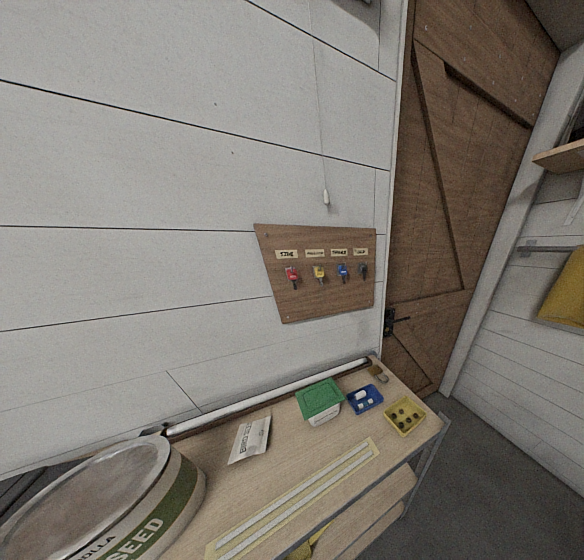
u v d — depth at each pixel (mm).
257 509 294
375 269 541
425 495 958
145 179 259
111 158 238
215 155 282
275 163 321
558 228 772
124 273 290
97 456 257
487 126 614
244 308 406
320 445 388
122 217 264
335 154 359
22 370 283
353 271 488
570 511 895
